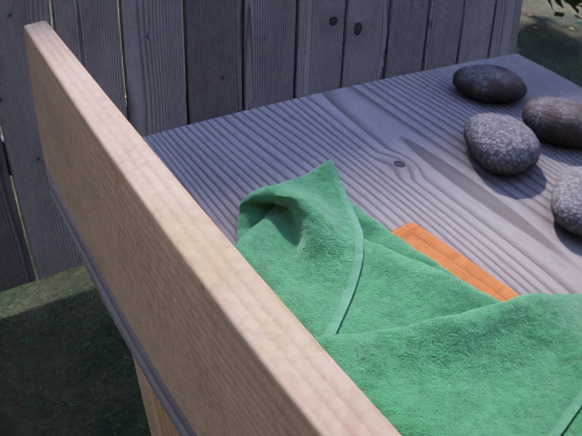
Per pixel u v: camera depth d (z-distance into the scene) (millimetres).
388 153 507
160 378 320
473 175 485
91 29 1238
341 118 554
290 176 475
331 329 339
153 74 1377
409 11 1663
